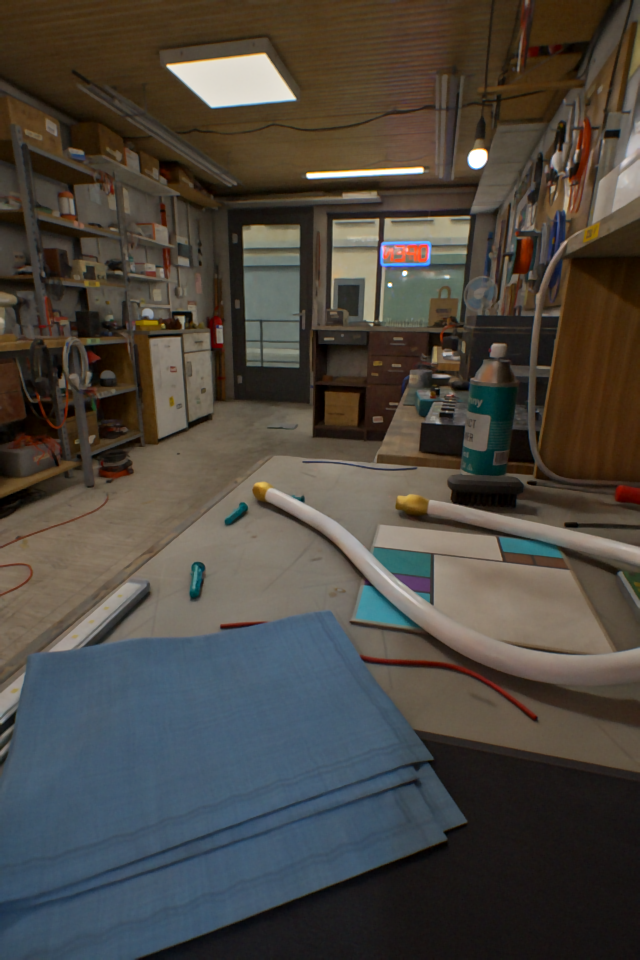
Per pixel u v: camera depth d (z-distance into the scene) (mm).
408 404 1247
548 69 2161
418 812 212
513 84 2302
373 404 4117
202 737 245
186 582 402
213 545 468
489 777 231
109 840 196
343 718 258
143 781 221
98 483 3087
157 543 472
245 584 401
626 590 378
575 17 1789
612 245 494
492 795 222
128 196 4145
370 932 172
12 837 190
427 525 521
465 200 5045
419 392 1177
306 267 5610
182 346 4292
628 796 223
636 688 293
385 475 686
